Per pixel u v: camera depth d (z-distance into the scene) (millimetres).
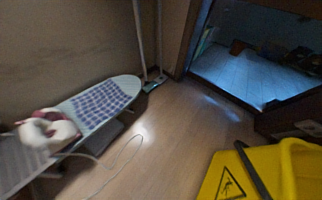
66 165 429
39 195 353
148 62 876
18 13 234
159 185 432
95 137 502
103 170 440
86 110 427
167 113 699
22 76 302
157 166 481
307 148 234
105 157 475
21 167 273
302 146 239
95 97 480
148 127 613
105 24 423
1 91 280
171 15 553
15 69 281
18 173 263
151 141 559
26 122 239
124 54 610
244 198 236
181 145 565
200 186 447
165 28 639
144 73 696
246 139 637
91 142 483
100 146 477
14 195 243
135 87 562
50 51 327
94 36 416
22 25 249
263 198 177
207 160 527
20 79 302
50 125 306
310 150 241
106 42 474
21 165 276
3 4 210
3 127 325
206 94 882
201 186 444
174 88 879
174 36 636
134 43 623
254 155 296
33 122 250
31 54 293
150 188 421
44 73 345
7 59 259
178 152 538
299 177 295
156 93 812
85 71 470
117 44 530
